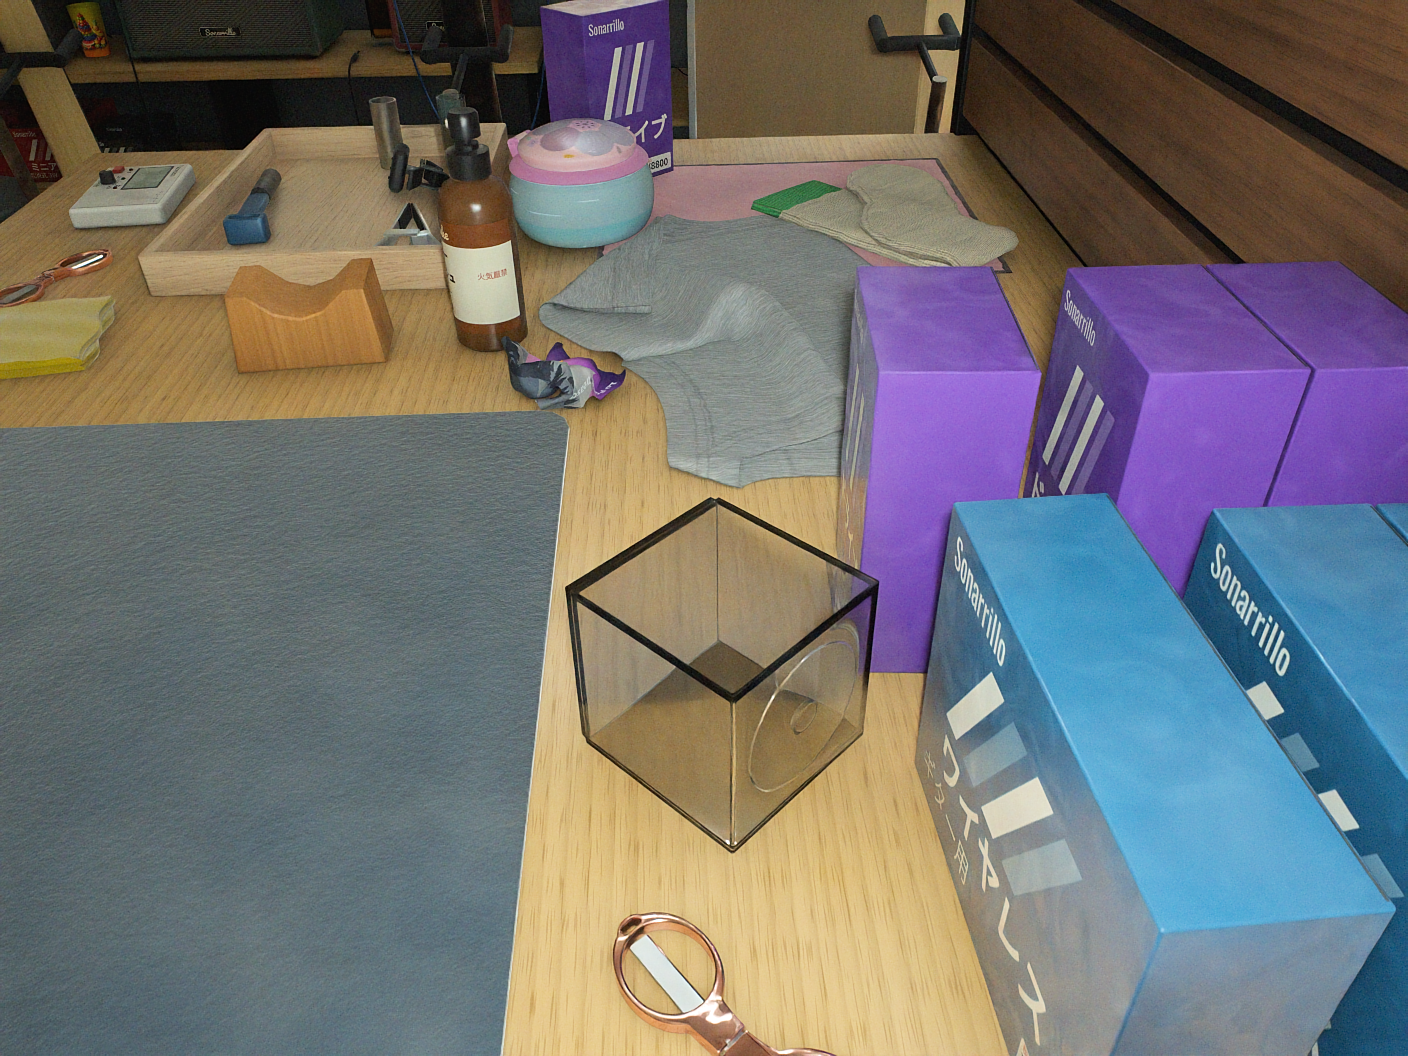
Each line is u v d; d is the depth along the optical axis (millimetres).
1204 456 379
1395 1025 252
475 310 661
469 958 339
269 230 828
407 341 695
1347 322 388
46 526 530
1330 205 459
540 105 2990
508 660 449
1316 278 420
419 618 471
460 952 341
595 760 408
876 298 409
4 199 1809
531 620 469
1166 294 409
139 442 592
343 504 542
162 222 868
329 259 745
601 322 709
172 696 434
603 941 347
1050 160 793
